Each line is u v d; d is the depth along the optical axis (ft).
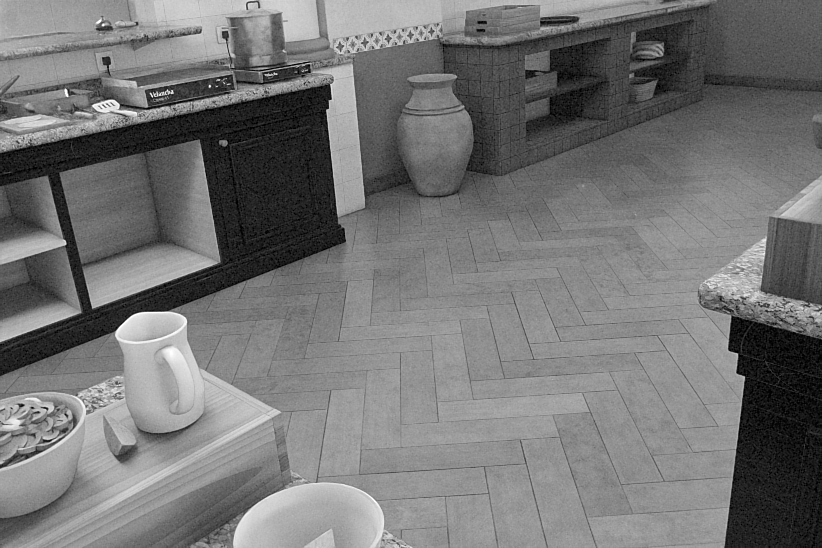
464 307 10.904
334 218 13.518
